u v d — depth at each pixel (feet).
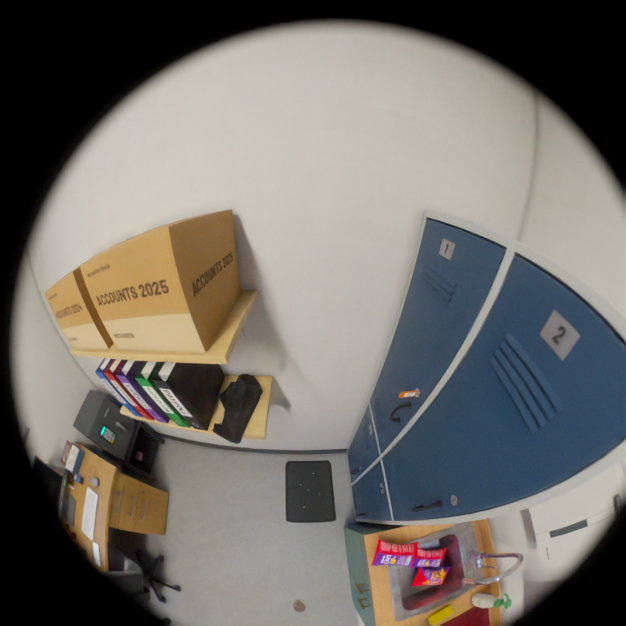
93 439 1.666
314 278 1.810
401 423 1.930
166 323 0.920
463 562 1.158
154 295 0.783
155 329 0.933
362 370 2.787
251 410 2.177
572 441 0.298
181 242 0.709
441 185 1.210
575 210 0.544
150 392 1.346
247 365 2.512
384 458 2.315
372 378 2.940
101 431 1.976
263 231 1.440
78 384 1.918
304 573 2.504
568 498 0.454
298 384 2.873
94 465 1.381
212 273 1.114
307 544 3.166
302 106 0.699
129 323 0.859
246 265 1.627
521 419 0.598
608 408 0.168
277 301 1.932
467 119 0.649
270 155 0.989
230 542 2.789
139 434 3.980
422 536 1.623
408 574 1.403
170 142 0.603
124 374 1.282
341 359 2.593
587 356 0.292
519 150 0.695
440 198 1.300
